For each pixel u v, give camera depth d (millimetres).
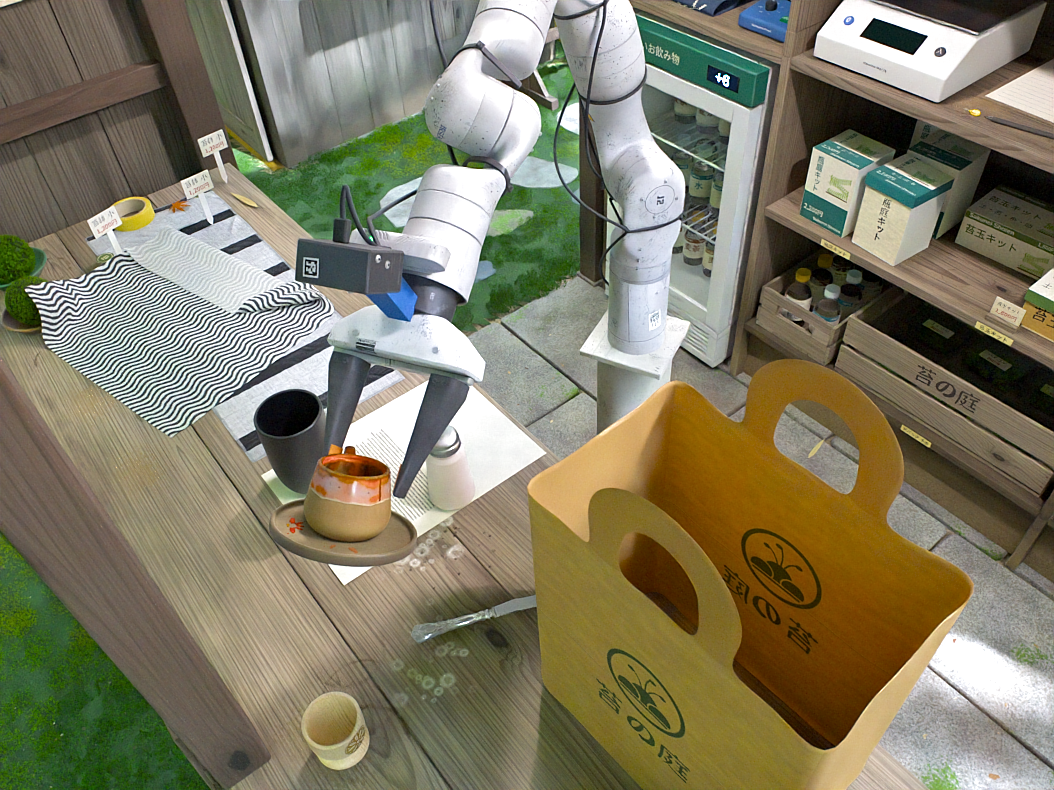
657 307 1276
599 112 1070
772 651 800
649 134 1156
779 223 2010
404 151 3273
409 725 833
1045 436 1662
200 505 1040
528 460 1061
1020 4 1545
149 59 1494
